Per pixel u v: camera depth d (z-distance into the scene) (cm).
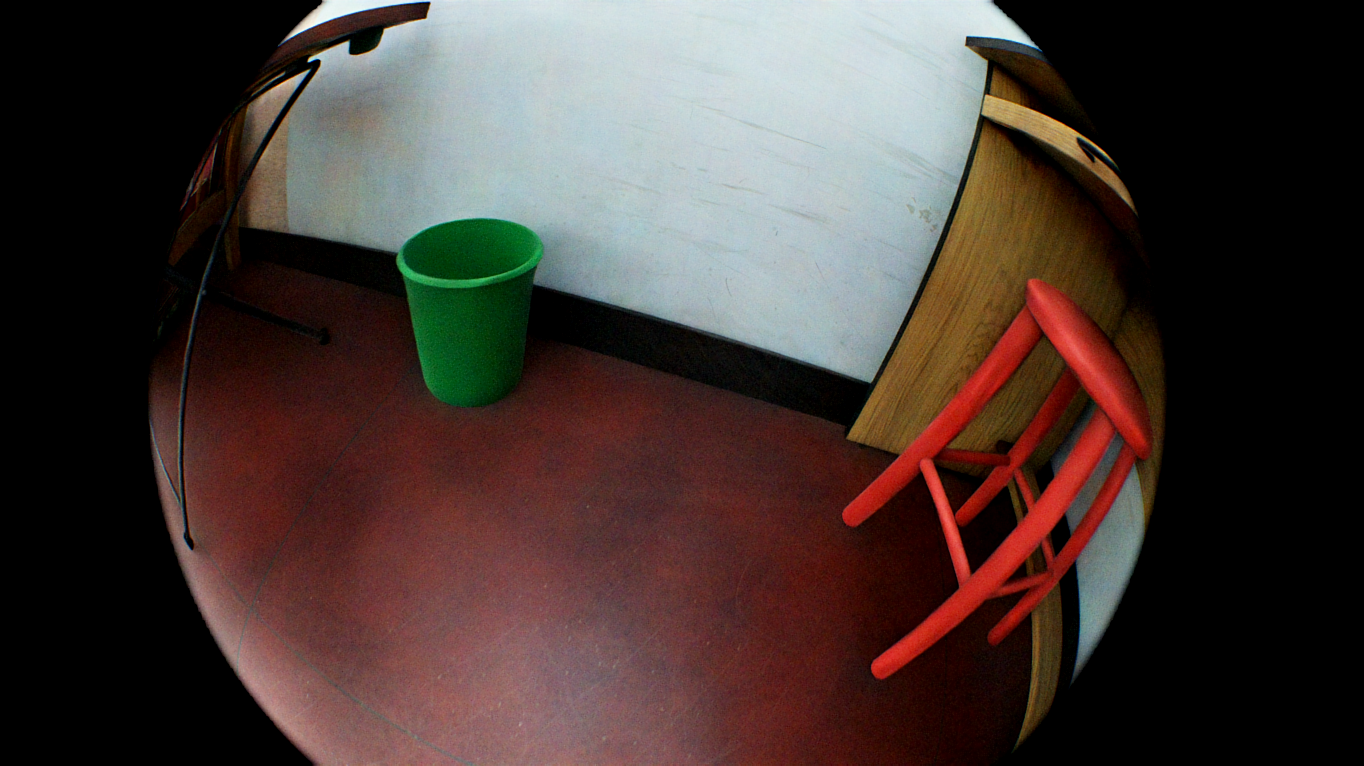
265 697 23.6
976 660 48.2
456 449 64.2
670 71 55.0
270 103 60.1
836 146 56.5
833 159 57.8
